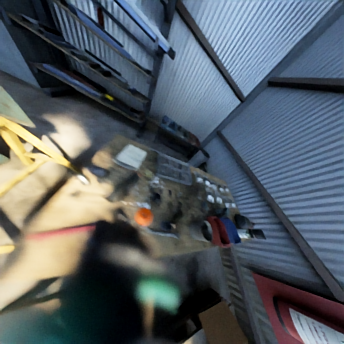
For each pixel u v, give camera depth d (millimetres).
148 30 853
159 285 54
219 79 1538
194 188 706
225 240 513
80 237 62
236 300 1042
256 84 1578
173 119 2152
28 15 921
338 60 918
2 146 754
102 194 347
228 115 2024
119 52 958
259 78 1517
